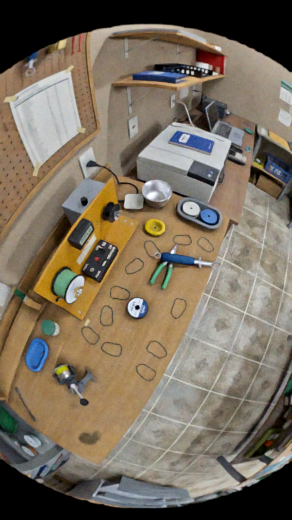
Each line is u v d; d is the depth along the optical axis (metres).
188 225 0.729
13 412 0.502
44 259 0.673
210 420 1.123
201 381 1.266
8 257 0.516
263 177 1.794
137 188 0.790
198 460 0.924
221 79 1.032
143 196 0.752
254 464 0.676
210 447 0.991
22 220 0.517
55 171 0.551
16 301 0.587
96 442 0.438
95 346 0.580
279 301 1.463
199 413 1.159
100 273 0.619
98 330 0.598
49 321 0.561
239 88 1.037
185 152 0.814
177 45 0.409
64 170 0.589
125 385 0.534
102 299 0.635
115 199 0.642
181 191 0.893
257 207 1.824
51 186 0.572
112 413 0.494
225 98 1.280
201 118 1.268
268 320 1.410
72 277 0.503
